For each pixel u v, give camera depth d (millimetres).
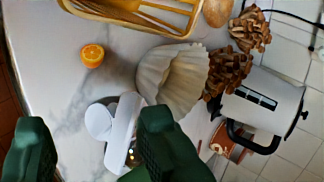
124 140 225
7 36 148
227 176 929
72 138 246
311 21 455
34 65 176
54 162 100
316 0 419
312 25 457
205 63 315
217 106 517
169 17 296
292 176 670
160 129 102
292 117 405
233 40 508
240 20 399
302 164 623
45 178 80
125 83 283
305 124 575
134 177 364
